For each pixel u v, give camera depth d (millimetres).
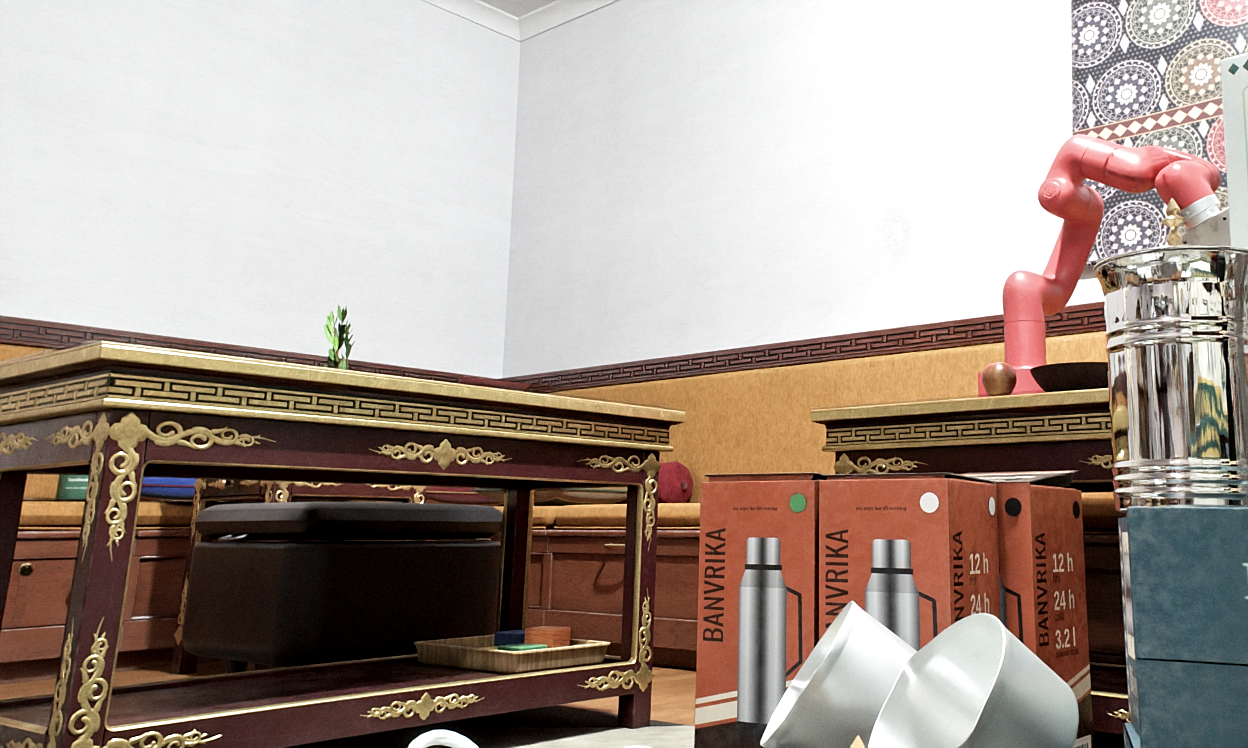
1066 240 2312
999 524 1627
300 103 4513
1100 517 2352
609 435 2116
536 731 2078
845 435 2163
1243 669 701
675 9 4719
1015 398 1921
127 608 3102
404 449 1798
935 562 1446
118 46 4032
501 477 1936
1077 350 3207
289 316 4376
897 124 3881
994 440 1951
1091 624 2344
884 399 3604
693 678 2891
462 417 1874
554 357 4884
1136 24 3354
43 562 2977
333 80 4633
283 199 4412
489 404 1910
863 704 1118
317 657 2212
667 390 4248
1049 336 3296
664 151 4631
